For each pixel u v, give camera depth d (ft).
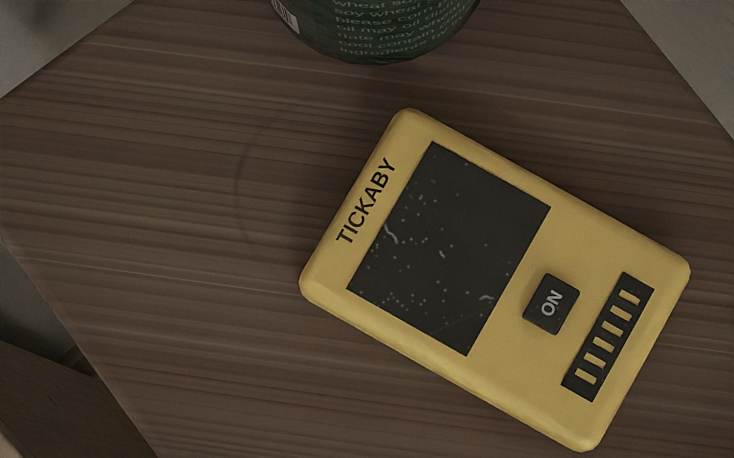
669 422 1.445
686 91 1.499
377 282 1.416
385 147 1.440
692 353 1.455
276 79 1.510
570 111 1.497
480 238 1.420
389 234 1.423
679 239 1.473
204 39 1.519
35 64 2.501
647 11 2.519
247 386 1.460
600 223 1.422
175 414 1.458
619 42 1.508
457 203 1.426
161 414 1.458
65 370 3.455
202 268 1.480
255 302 1.474
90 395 3.489
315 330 1.468
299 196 1.490
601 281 1.412
